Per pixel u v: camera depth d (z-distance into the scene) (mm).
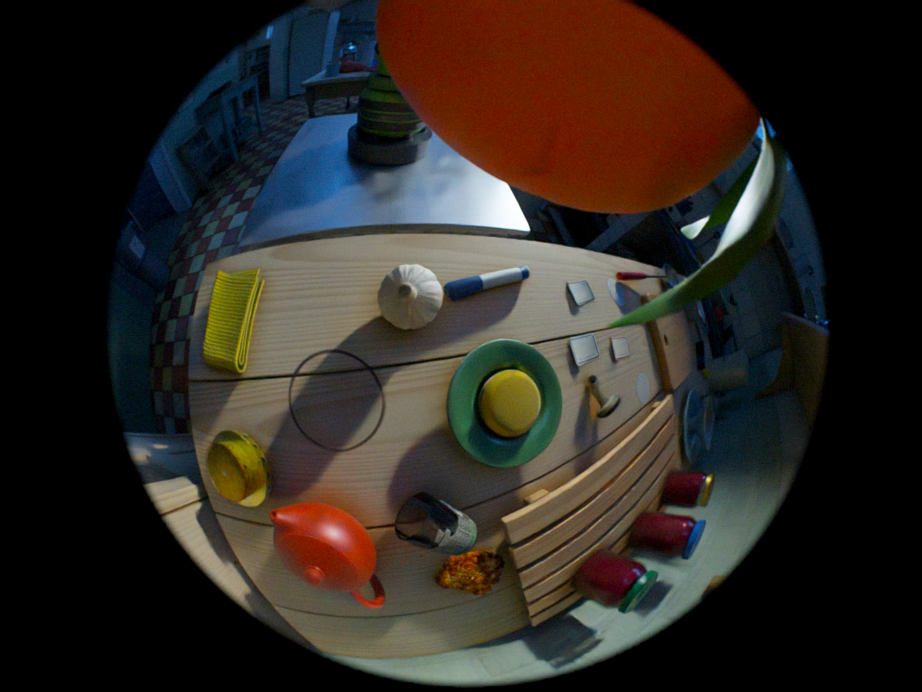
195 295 614
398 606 90
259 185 963
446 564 127
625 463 207
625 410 270
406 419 181
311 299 184
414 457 171
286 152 269
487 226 347
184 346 514
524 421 187
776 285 344
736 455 196
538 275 290
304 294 183
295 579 65
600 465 196
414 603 98
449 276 243
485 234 370
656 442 240
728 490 133
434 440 182
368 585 97
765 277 427
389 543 129
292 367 159
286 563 51
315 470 136
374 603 62
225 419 111
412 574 119
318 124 326
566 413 235
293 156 272
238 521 70
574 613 94
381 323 202
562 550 144
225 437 97
